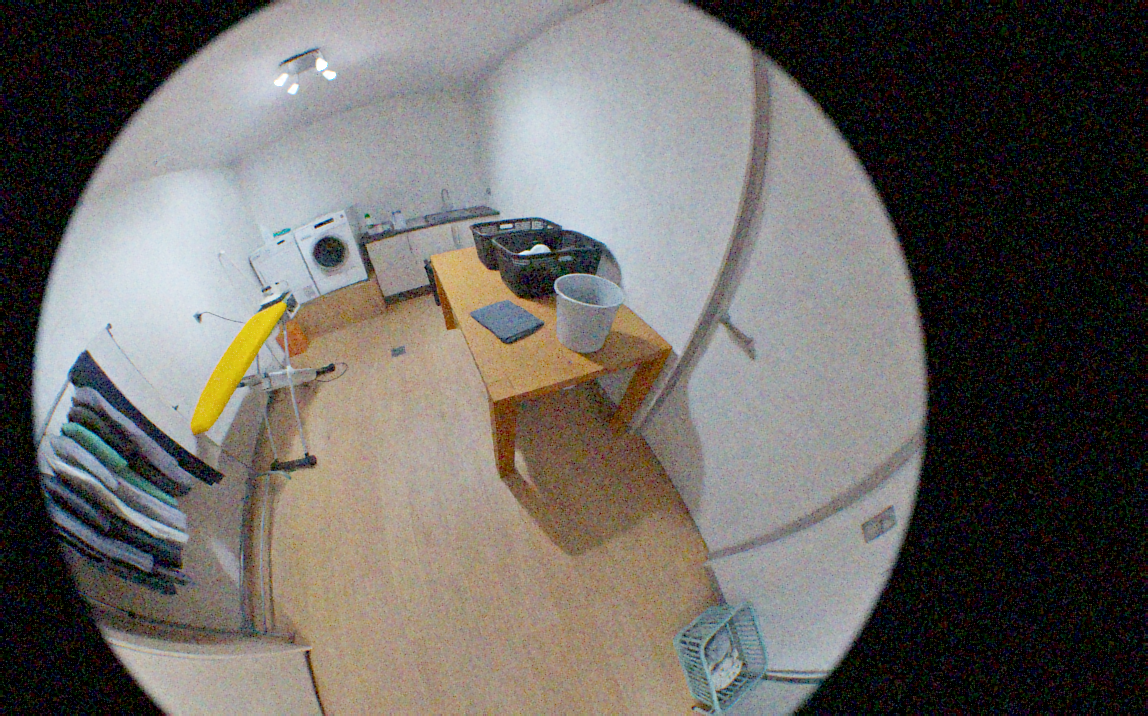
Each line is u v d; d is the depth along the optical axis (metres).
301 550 1.202
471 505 1.370
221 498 1.126
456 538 1.254
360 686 0.678
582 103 0.708
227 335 1.534
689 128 0.374
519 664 0.784
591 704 0.559
